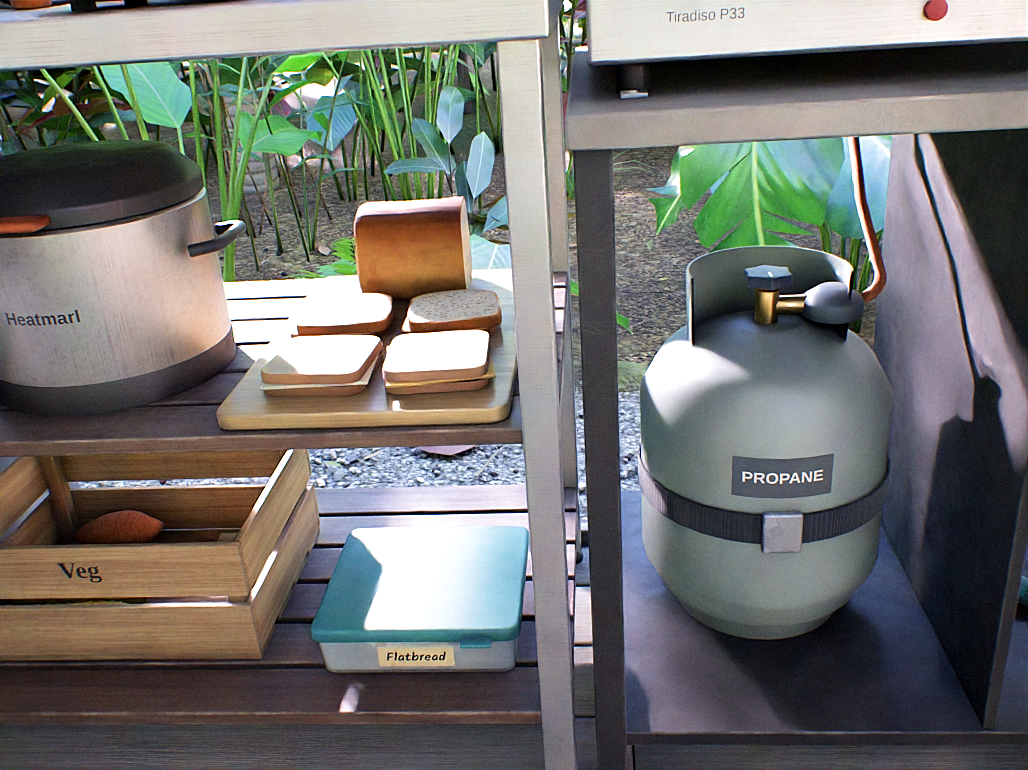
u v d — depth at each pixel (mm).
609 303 900
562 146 1353
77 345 1035
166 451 1006
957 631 1151
